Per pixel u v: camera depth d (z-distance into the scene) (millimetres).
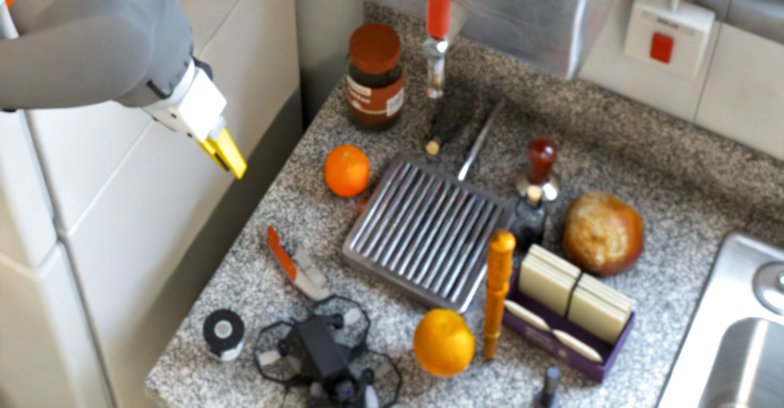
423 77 1788
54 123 1384
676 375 1455
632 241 1526
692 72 1467
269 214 1683
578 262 1543
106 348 1689
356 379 1505
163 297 1796
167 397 1539
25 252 1436
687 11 1437
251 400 1520
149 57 992
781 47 1412
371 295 1584
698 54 1445
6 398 1884
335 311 1578
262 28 1786
